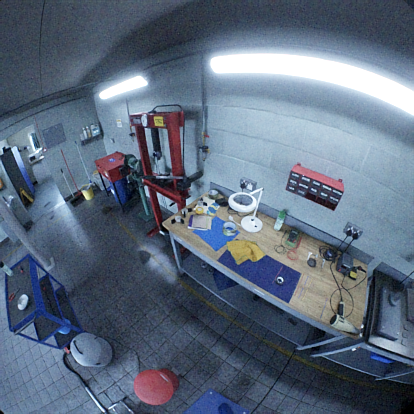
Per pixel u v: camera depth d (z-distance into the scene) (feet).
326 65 1.559
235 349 4.011
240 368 3.459
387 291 2.082
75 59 2.558
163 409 2.293
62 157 9.359
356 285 2.505
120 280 6.085
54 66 2.316
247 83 3.205
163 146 6.633
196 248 4.036
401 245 2.077
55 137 8.241
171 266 6.752
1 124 4.474
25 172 10.832
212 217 4.847
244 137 4.109
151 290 5.828
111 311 4.947
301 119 2.898
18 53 0.819
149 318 4.907
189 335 4.473
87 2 0.679
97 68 4.250
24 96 3.178
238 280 3.704
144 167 6.268
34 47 1.000
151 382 2.380
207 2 1.309
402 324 1.288
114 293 5.577
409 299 1.153
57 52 1.688
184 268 6.116
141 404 2.335
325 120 2.539
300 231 4.241
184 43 3.404
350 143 2.383
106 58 3.452
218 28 2.394
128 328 4.513
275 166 3.942
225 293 5.249
